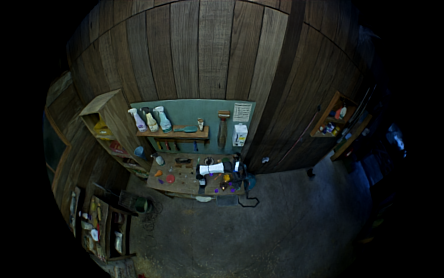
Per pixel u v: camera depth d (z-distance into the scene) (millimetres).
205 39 515
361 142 1864
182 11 345
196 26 441
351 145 1823
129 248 670
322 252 677
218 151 1381
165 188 1033
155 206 1475
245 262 921
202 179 893
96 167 859
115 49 383
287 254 925
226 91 813
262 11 361
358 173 1941
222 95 836
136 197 1352
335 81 653
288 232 1265
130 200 1186
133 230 992
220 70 685
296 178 2089
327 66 571
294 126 1127
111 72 508
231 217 1541
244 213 1599
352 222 848
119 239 581
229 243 1198
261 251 1062
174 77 690
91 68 370
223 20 424
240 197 1813
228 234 1317
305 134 1250
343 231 815
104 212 556
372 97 620
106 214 555
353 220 874
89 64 328
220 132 1080
